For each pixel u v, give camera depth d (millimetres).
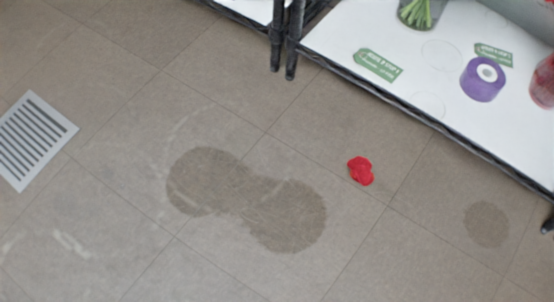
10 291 816
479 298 853
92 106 1030
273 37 964
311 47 926
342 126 1028
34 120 1004
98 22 1155
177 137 1000
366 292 858
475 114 869
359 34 949
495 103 884
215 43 1126
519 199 959
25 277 834
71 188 933
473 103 881
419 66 917
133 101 1039
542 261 890
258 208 932
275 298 848
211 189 947
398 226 924
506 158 825
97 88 1054
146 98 1044
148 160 971
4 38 1130
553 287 861
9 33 1139
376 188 962
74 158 966
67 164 958
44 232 883
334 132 1020
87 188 935
